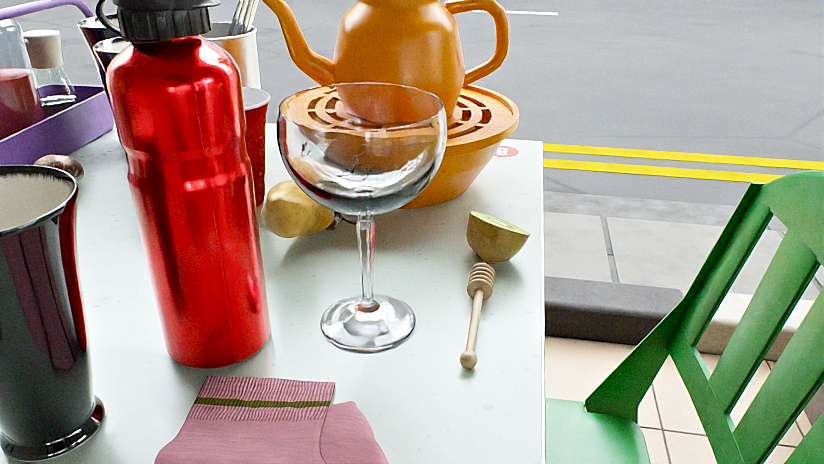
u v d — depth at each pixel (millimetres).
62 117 742
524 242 530
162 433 374
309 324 469
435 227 608
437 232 599
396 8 585
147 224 375
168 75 331
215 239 379
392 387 410
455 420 385
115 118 352
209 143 353
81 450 362
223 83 349
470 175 634
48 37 759
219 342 412
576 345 1649
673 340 753
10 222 348
